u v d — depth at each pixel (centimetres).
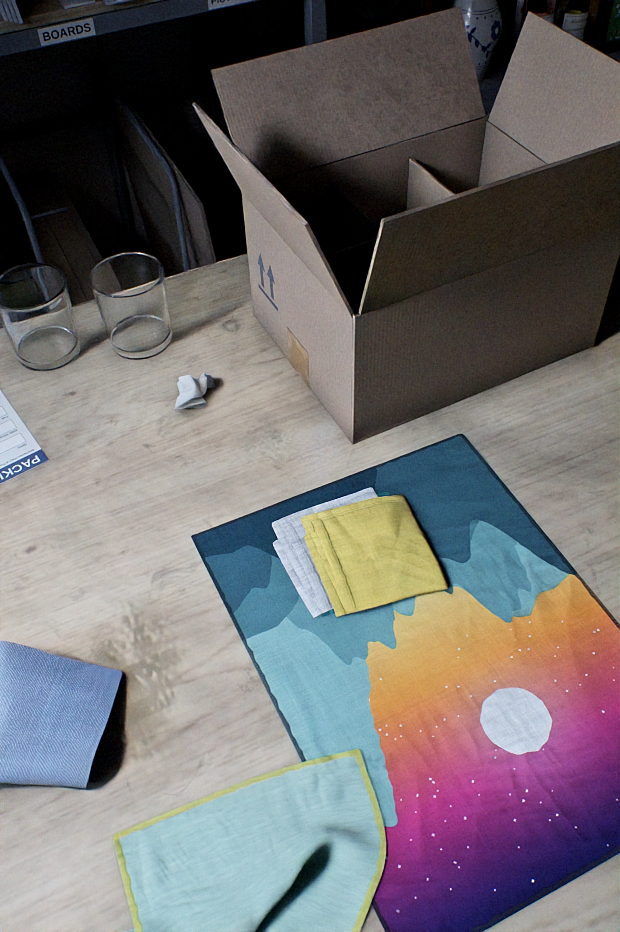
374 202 99.1
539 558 78.5
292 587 77.1
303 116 90.7
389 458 87.0
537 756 66.5
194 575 78.3
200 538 80.9
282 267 87.5
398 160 96.6
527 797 64.4
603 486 83.9
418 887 60.6
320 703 69.8
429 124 96.0
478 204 69.8
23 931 59.5
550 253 82.6
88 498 84.6
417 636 73.6
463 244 74.1
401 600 75.9
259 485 85.1
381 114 93.8
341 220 95.4
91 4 138.8
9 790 65.9
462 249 74.7
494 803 64.2
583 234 83.1
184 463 87.2
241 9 215.5
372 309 76.2
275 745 67.7
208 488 85.0
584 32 228.5
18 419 91.8
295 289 86.5
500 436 88.5
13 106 207.4
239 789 65.4
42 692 68.5
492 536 80.2
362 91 92.6
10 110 207.8
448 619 74.6
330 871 61.4
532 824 63.2
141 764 67.0
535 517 81.6
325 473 85.9
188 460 87.5
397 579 75.9
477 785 65.1
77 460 87.9
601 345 97.2
